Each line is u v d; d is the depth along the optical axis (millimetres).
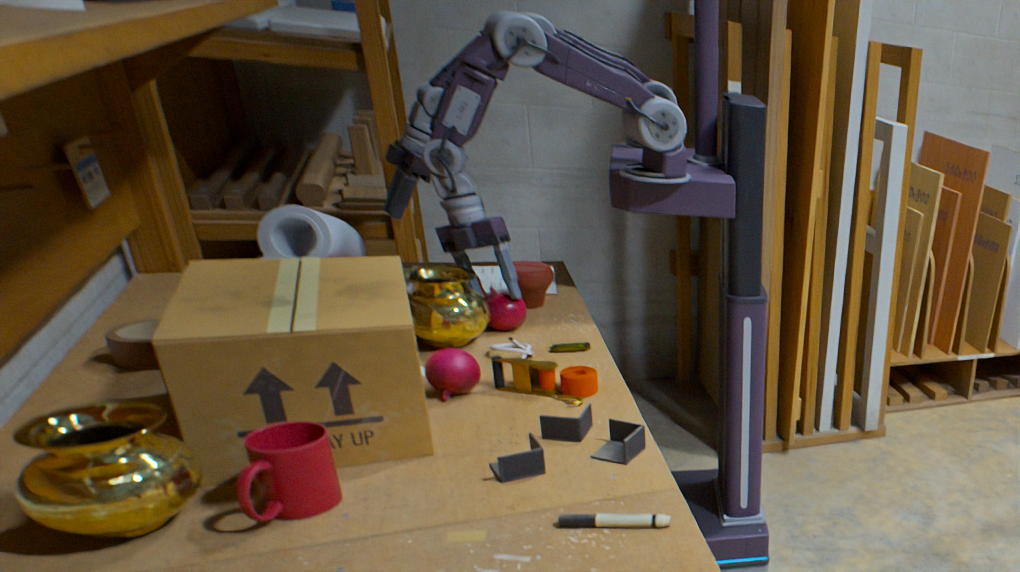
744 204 1893
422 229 2873
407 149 1723
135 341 1258
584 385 1379
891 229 2974
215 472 1028
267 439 998
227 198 1902
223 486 1035
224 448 1023
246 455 1039
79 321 1402
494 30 1416
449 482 1109
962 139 3902
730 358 2046
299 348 1022
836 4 2771
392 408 1110
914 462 3239
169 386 966
